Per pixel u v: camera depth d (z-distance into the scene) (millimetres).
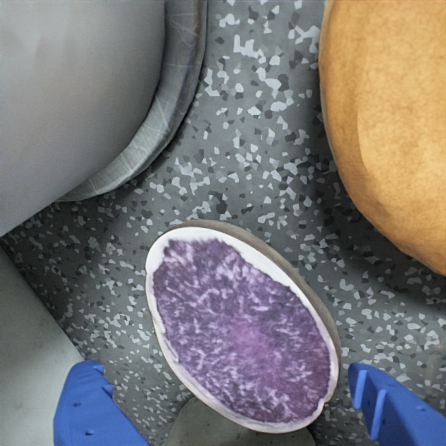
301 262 147
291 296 125
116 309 182
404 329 147
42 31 69
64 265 179
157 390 199
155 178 148
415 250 100
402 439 92
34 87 70
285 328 130
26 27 66
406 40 78
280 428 150
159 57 114
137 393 204
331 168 129
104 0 84
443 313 141
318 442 185
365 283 144
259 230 146
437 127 83
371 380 110
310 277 149
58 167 90
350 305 149
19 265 187
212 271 129
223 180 141
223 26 120
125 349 192
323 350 130
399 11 77
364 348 156
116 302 181
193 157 141
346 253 141
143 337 186
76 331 196
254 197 141
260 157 134
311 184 133
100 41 85
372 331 151
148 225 158
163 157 144
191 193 147
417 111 82
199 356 145
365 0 81
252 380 144
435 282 137
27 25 66
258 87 125
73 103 83
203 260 128
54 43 72
